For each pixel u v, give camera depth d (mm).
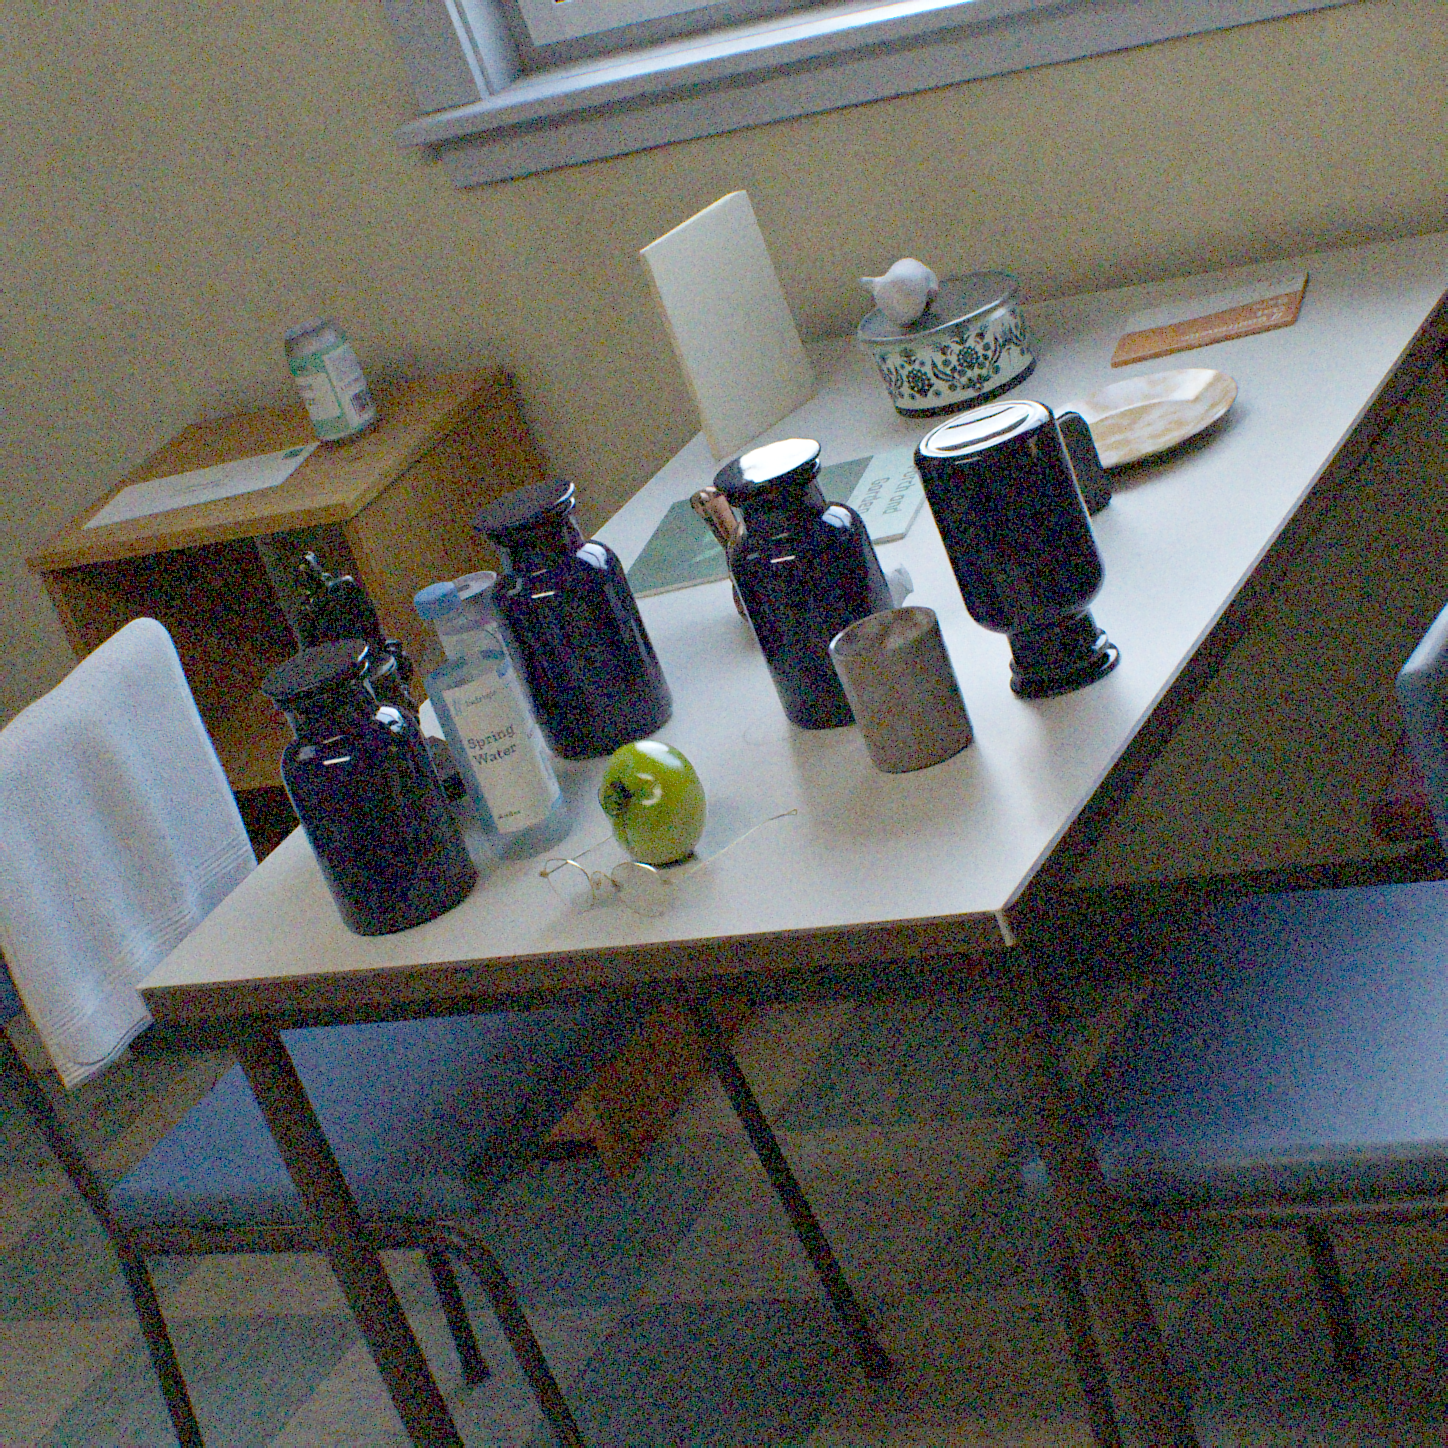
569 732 3168
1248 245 3761
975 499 2905
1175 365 3547
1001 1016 2765
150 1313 3450
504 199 4099
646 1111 4238
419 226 4160
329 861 2984
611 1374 3830
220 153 4225
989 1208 3871
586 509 4240
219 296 4316
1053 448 2915
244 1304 4220
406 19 4024
